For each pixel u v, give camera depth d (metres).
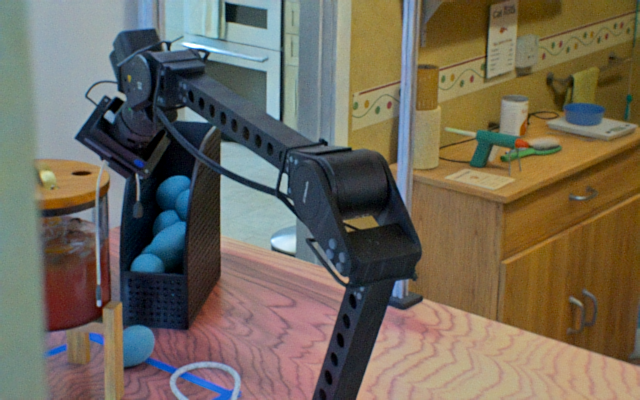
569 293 3.970
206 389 2.241
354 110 3.687
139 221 2.523
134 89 1.737
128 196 2.441
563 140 4.084
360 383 1.481
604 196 4.062
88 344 2.321
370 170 1.408
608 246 4.101
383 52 3.734
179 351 2.375
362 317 1.408
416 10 2.429
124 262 2.443
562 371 2.328
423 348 2.403
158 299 2.447
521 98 4.107
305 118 3.661
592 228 3.997
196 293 2.498
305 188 1.408
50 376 2.277
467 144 4.029
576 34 4.531
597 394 2.250
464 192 3.668
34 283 0.186
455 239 3.735
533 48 4.269
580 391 2.259
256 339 2.426
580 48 4.571
